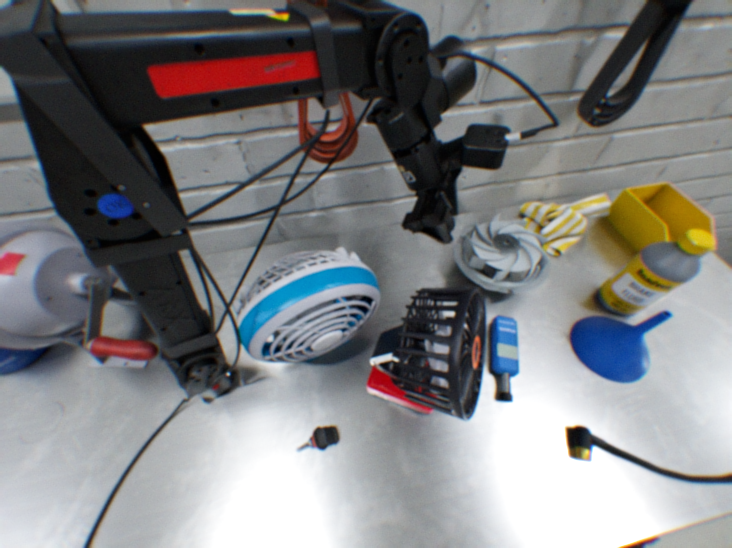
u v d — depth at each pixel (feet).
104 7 1.044
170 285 0.911
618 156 2.136
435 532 1.208
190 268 2.018
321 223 2.089
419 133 1.058
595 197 1.949
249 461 1.363
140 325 1.775
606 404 1.474
